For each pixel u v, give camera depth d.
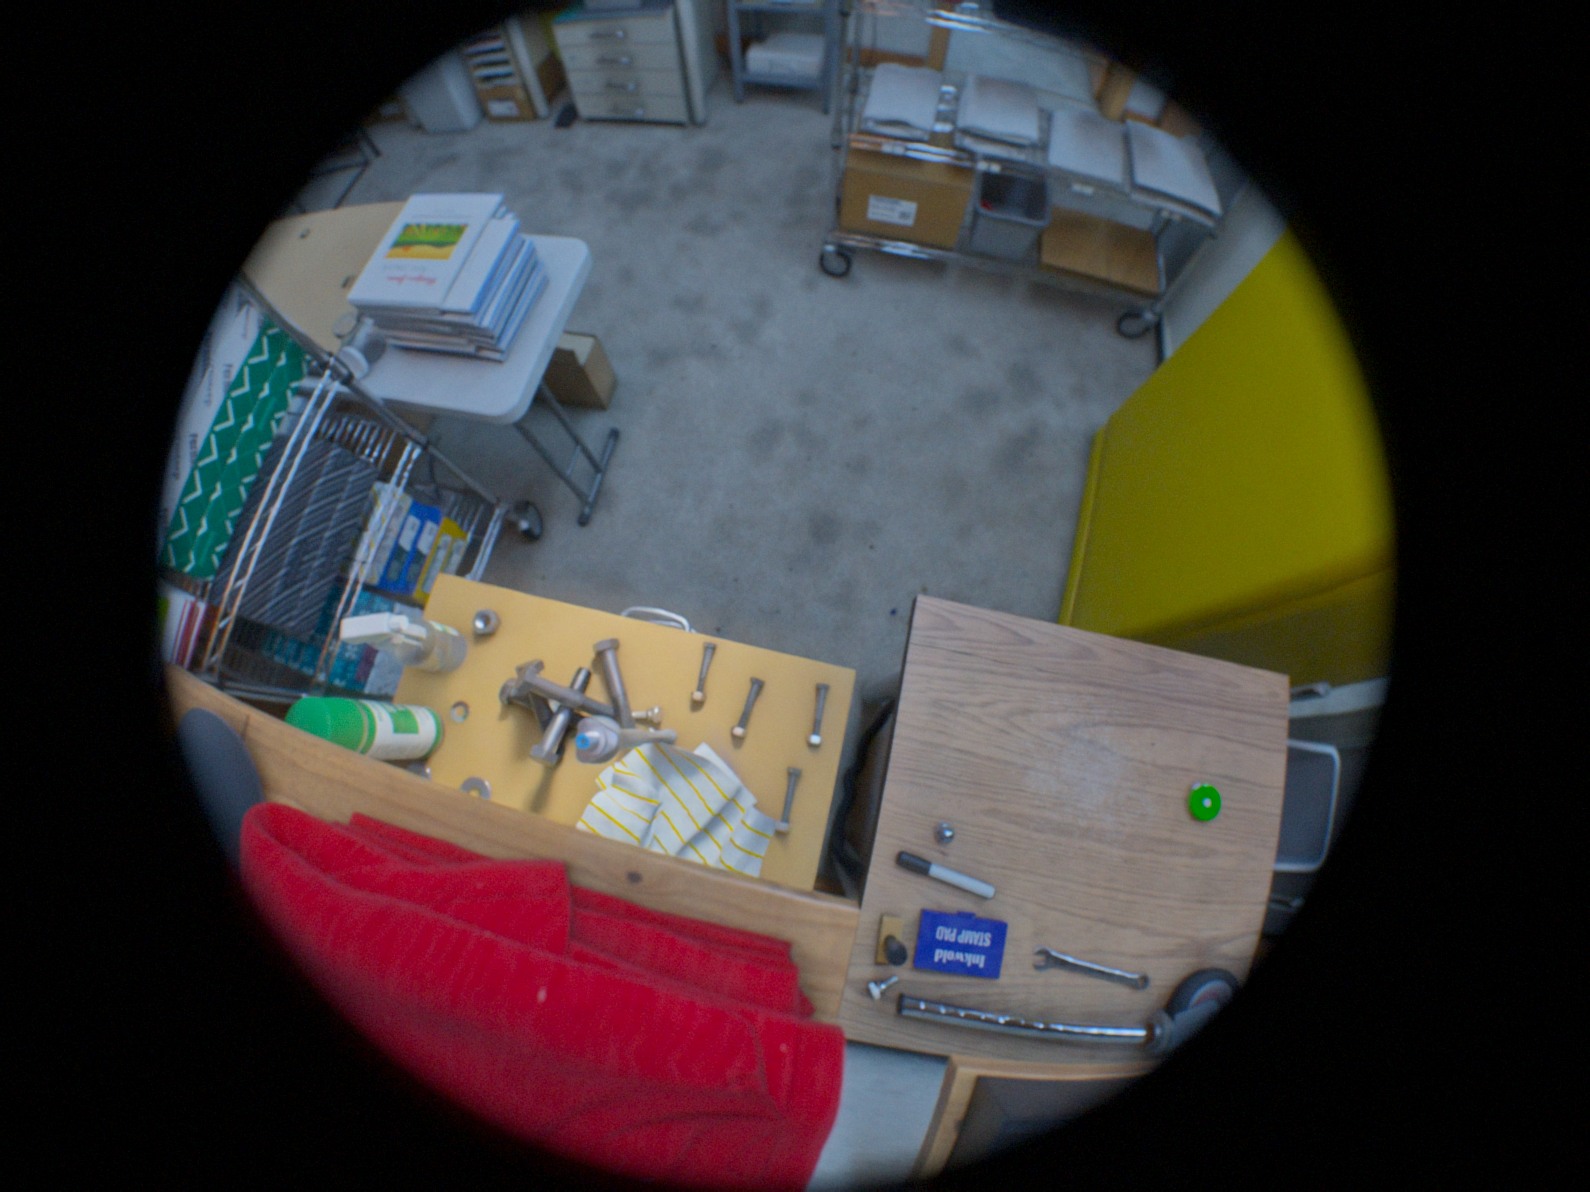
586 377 1.640
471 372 1.000
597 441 1.786
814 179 2.116
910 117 1.355
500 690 0.643
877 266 1.972
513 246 0.930
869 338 1.878
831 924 0.295
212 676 0.701
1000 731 0.704
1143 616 1.135
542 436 1.797
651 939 0.255
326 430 1.424
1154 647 0.729
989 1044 0.595
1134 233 1.726
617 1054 0.207
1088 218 1.744
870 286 1.945
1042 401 1.797
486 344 0.972
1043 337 1.872
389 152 2.319
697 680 0.673
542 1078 0.207
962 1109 0.262
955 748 0.699
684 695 0.668
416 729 0.603
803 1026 0.231
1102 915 0.634
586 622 0.696
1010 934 0.633
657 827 0.616
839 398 1.812
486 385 0.990
